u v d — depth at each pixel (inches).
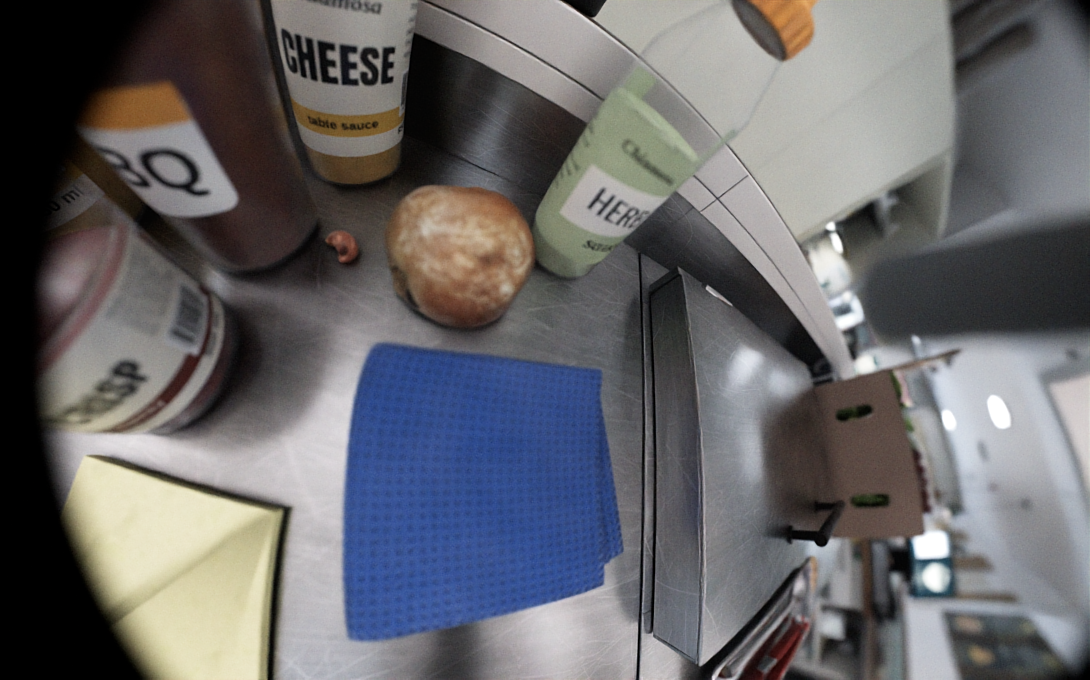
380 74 2.82
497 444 4.90
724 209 8.73
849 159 30.09
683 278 9.58
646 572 6.03
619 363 8.56
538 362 6.11
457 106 5.62
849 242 62.89
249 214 1.98
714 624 4.41
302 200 3.05
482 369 5.25
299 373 3.08
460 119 6.02
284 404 2.73
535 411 5.73
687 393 7.73
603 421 6.91
